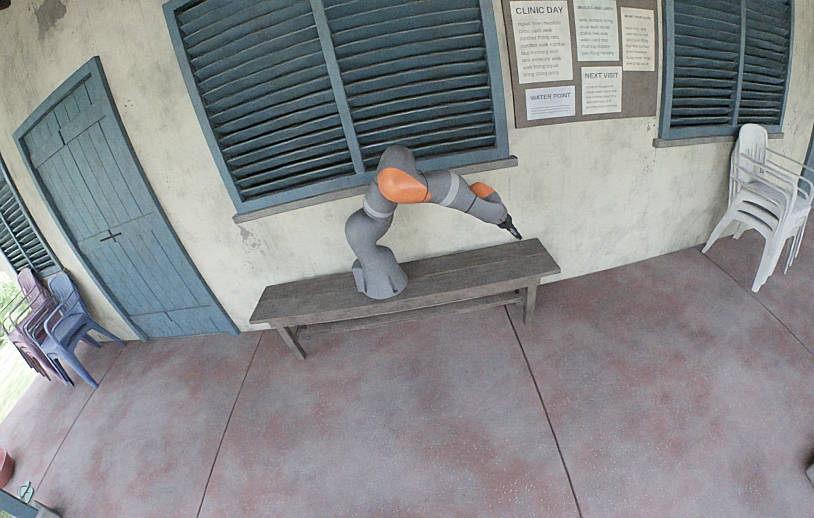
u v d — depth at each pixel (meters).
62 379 1.647
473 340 1.665
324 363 1.708
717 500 0.594
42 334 1.578
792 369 0.820
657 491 0.740
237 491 1.043
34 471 0.885
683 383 1.070
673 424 0.936
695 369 1.100
